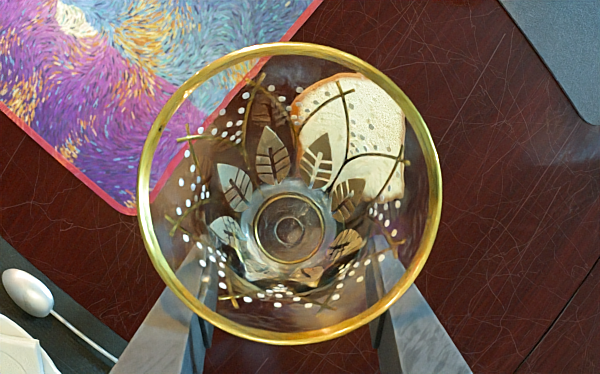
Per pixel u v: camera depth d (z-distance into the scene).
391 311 0.129
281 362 0.336
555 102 0.338
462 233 0.340
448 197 0.336
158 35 0.308
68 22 0.301
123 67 0.307
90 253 0.317
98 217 0.316
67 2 0.299
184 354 0.115
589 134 0.343
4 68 0.299
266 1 0.312
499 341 0.351
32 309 0.308
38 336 0.316
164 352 0.115
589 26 0.333
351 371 0.342
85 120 0.308
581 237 0.350
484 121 0.334
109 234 0.317
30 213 0.311
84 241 0.316
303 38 0.317
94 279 0.319
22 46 0.299
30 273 0.312
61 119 0.306
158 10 0.306
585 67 0.335
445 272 0.341
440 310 0.344
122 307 0.322
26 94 0.302
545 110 0.338
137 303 0.323
